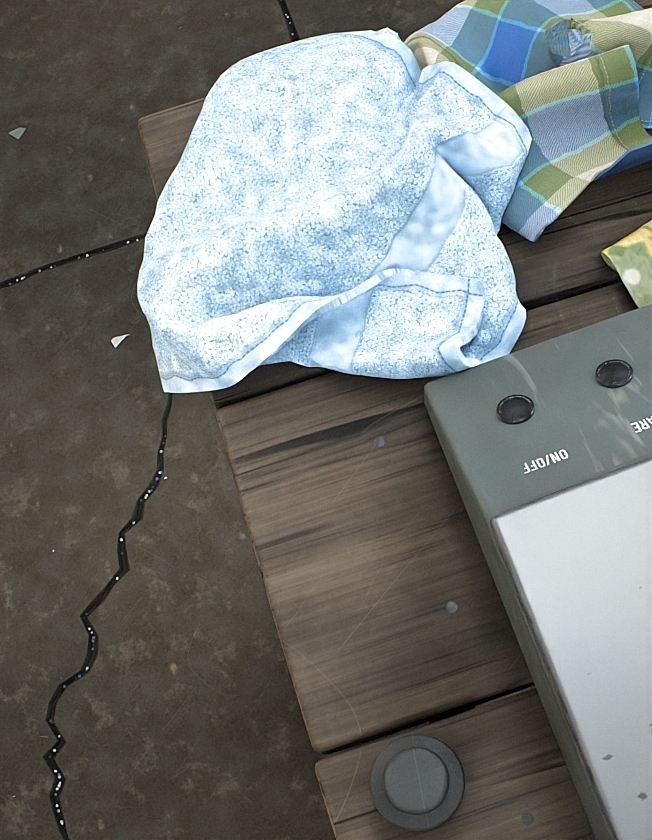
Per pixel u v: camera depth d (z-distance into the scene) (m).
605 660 0.446
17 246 1.570
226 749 1.332
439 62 0.598
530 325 0.589
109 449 1.463
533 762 0.516
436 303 0.573
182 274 0.568
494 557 0.495
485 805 0.510
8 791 1.319
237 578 1.402
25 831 1.303
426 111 0.579
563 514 0.466
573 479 0.488
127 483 1.447
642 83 0.618
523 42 0.613
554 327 0.588
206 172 0.603
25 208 1.590
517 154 0.581
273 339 0.557
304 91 0.608
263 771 1.323
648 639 0.448
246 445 0.571
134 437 1.468
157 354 0.604
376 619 0.540
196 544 1.418
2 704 1.355
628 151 0.570
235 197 0.605
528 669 0.530
